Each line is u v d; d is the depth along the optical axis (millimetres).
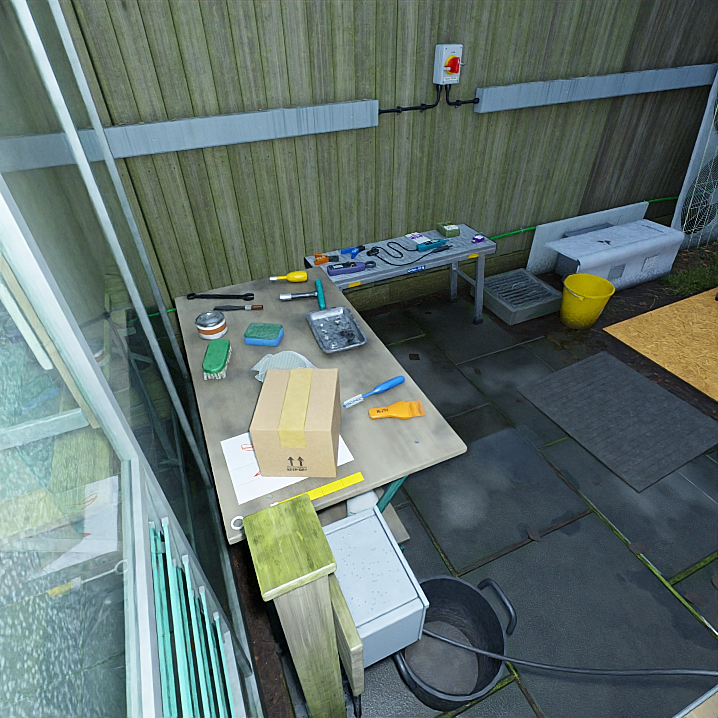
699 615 1354
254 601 1414
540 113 2429
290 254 2319
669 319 2554
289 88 1876
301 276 1458
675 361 2263
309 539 550
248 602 1412
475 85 2193
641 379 2167
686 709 544
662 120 2818
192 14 1607
